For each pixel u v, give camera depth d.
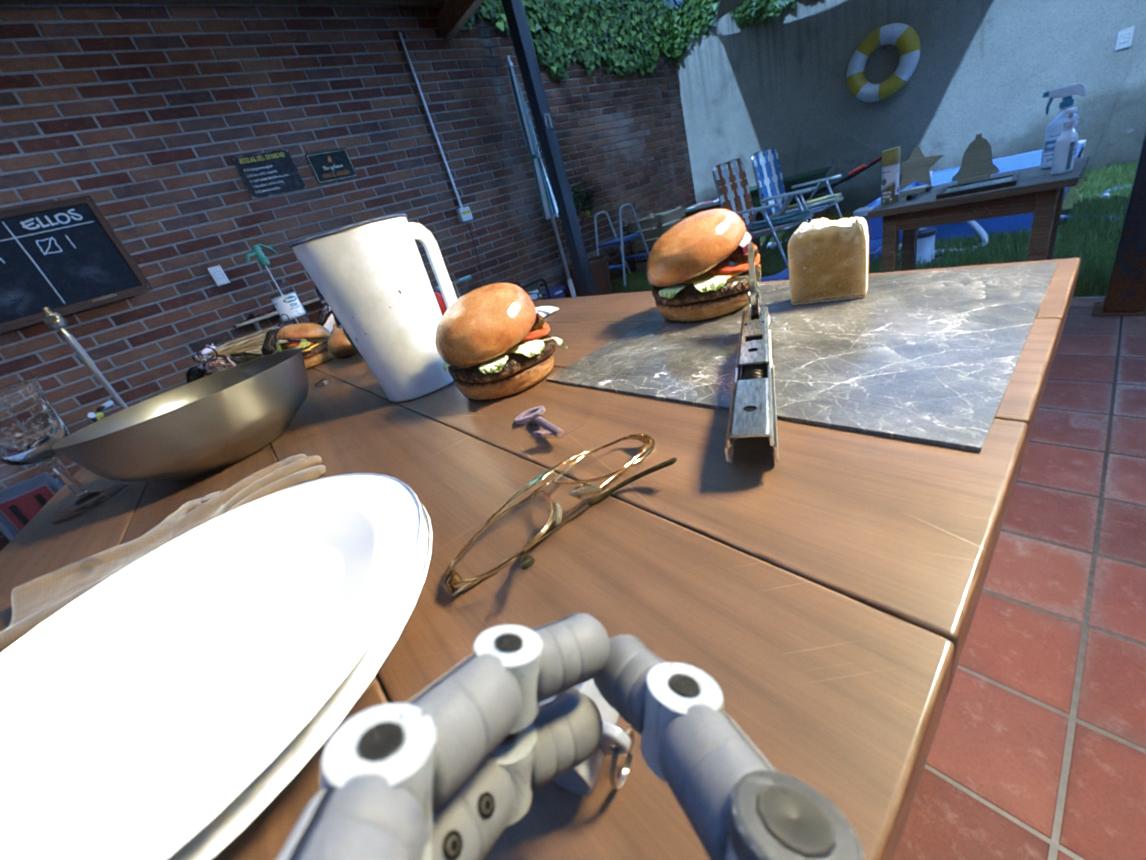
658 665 0.093
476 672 0.073
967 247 2.672
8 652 0.218
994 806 0.588
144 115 2.474
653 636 0.160
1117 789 0.566
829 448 0.225
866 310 0.365
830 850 0.055
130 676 0.199
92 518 0.477
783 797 0.062
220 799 0.119
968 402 0.221
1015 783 0.601
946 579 0.147
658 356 0.410
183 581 0.255
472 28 3.592
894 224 1.611
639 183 5.115
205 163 2.677
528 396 0.422
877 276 0.433
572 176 4.488
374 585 0.188
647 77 4.926
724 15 4.594
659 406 0.323
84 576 0.333
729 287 0.437
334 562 0.235
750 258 0.375
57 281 2.356
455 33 3.409
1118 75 3.029
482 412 0.419
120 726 0.173
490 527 0.249
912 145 4.015
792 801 0.061
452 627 0.191
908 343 0.294
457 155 3.682
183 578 0.257
